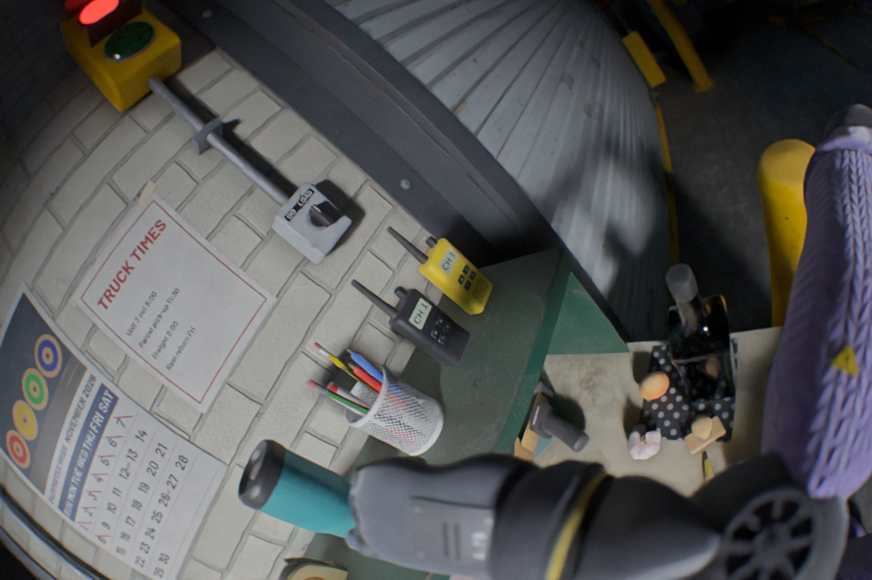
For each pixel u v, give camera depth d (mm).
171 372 348
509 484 103
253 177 432
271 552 358
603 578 50
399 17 608
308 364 474
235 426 388
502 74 793
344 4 525
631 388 490
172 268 373
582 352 622
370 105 553
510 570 69
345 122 573
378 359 544
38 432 172
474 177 604
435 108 555
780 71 1202
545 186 805
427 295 625
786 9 1056
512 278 469
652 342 510
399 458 133
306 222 452
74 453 211
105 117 305
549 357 696
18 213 193
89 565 140
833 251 55
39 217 226
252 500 228
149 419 310
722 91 1764
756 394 293
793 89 1060
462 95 671
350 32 473
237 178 450
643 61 2305
